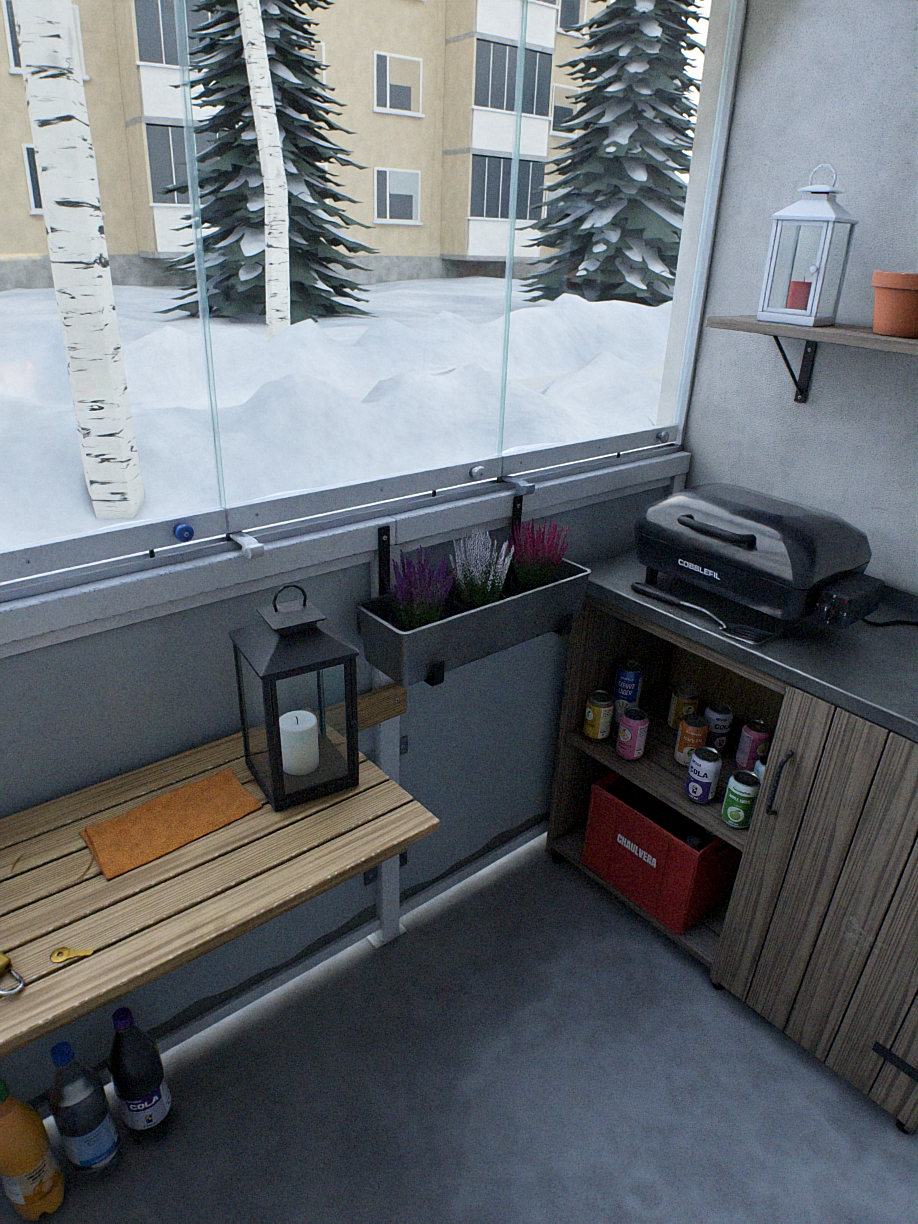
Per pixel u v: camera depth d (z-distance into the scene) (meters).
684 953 1.849
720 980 1.693
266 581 1.289
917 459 1.522
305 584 1.356
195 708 1.303
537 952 1.842
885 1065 1.414
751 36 1.544
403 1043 1.618
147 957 0.919
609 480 1.754
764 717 1.945
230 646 1.304
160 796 1.174
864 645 1.453
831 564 1.416
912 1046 1.360
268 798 1.177
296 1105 1.488
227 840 1.105
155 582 1.152
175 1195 1.329
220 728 1.351
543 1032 1.651
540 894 2.009
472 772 1.861
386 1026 1.653
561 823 2.071
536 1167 1.398
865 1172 1.392
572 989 1.751
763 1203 1.344
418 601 1.344
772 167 1.587
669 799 1.704
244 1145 1.414
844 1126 1.472
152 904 0.993
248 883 1.033
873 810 1.312
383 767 1.621
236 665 1.178
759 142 1.593
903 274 1.292
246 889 1.023
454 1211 1.326
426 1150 1.420
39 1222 1.274
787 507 1.521
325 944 1.744
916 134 1.370
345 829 1.136
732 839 1.594
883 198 1.443
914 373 1.485
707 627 1.500
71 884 1.018
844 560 1.447
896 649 1.442
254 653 1.092
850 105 1.440
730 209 1.683
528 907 1.969
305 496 1.305
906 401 1.510
